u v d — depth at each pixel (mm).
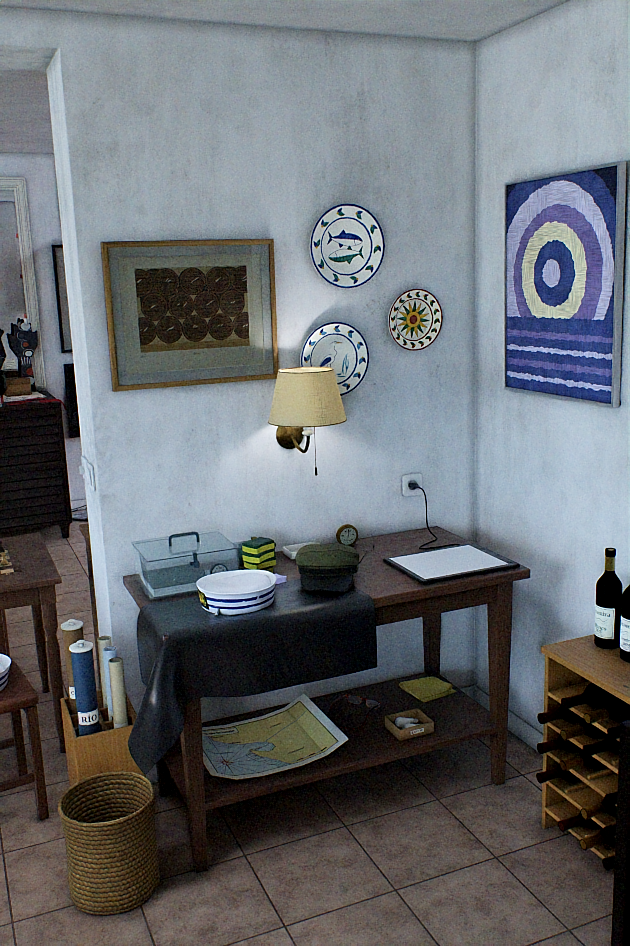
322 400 2846
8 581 3198
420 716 3072
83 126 2683
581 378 2791
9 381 6237
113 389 2835
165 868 2699
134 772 2775
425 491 3389
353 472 3254
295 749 2917
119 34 2675
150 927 2454
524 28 2885
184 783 2749
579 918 2429
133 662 3057
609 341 2654
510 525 3282
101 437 2874
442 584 2772
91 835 2445
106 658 2812
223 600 2562
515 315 3064
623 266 2587
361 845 2774
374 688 3335
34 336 6532
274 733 3029
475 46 3133
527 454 3136
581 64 2663
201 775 2610
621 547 2746
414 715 3086
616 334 2623
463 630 3578
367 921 2447
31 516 6142
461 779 3114
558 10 2728
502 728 3026
